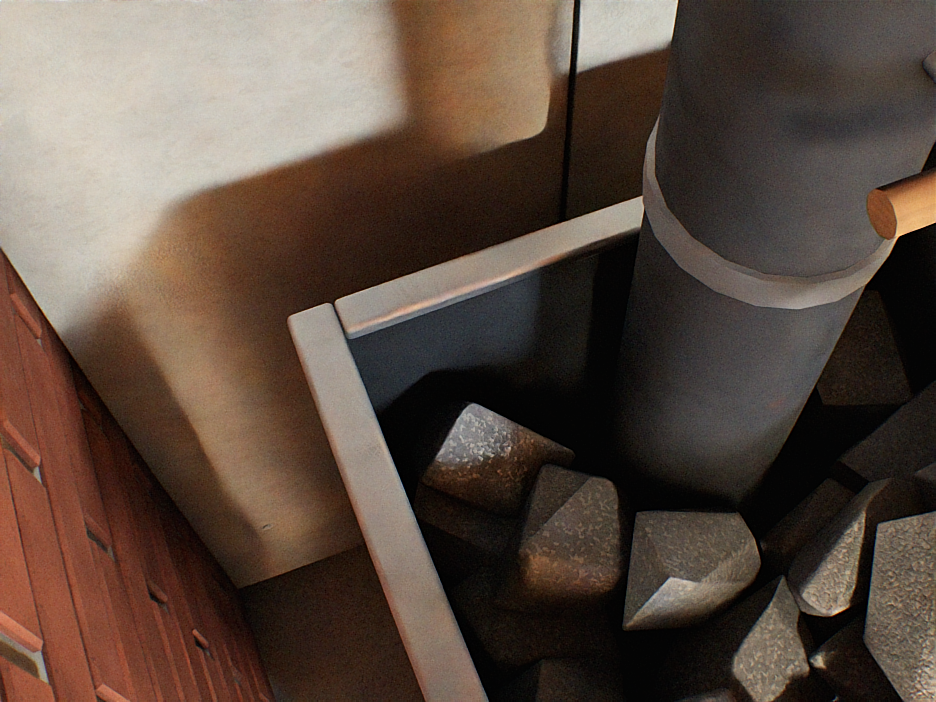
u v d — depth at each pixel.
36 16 0.543
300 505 1.176
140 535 0.842
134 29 0.578
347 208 0.784
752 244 0.448
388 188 0.783
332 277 0.848
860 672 0.582
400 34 0.660
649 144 0.496
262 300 0.838
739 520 0.649
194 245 0.753
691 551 0.610
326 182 0.751
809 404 0.756
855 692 0.584
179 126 0.653
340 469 0.575
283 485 1.119
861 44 0.340
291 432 1.031
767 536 0.665
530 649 0.665
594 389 0.824
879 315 0.769
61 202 0.666
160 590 0.843
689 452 0.628
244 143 0.688
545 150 0.814
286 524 1.204
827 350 0.546
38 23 0.547
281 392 0.963
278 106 0.672
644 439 0.649
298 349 0.610
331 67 0.662
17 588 0.485
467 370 0.723
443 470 0.689
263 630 1.345
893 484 0.589
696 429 0.601
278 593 1.368
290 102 0.674
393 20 0.648
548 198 0.868
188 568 1.036
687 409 0.587
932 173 0.316
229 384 0.920
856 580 0.573
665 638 0.815
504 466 0.690
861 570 0.574
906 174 0.414
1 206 0.647
